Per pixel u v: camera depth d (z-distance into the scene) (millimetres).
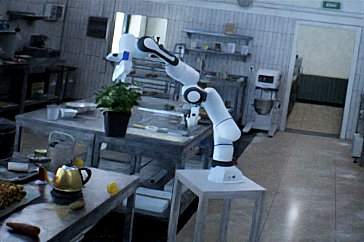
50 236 2023
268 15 9618
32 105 8719
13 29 8338
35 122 4188
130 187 2926
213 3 9735
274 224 4714
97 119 4566
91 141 4135
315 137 9283
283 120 9487
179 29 9777
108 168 5173
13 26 8327
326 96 14126
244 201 5294
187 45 9747
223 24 9696
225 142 3237
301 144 8542
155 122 4810
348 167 7280
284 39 9568
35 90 8494
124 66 2861
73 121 4331
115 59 2965
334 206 5442
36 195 2444
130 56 2975
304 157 7627
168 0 9827
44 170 2502
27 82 8392
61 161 2897
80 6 10005
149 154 4196
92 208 2429
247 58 9620
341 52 14154
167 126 4703
